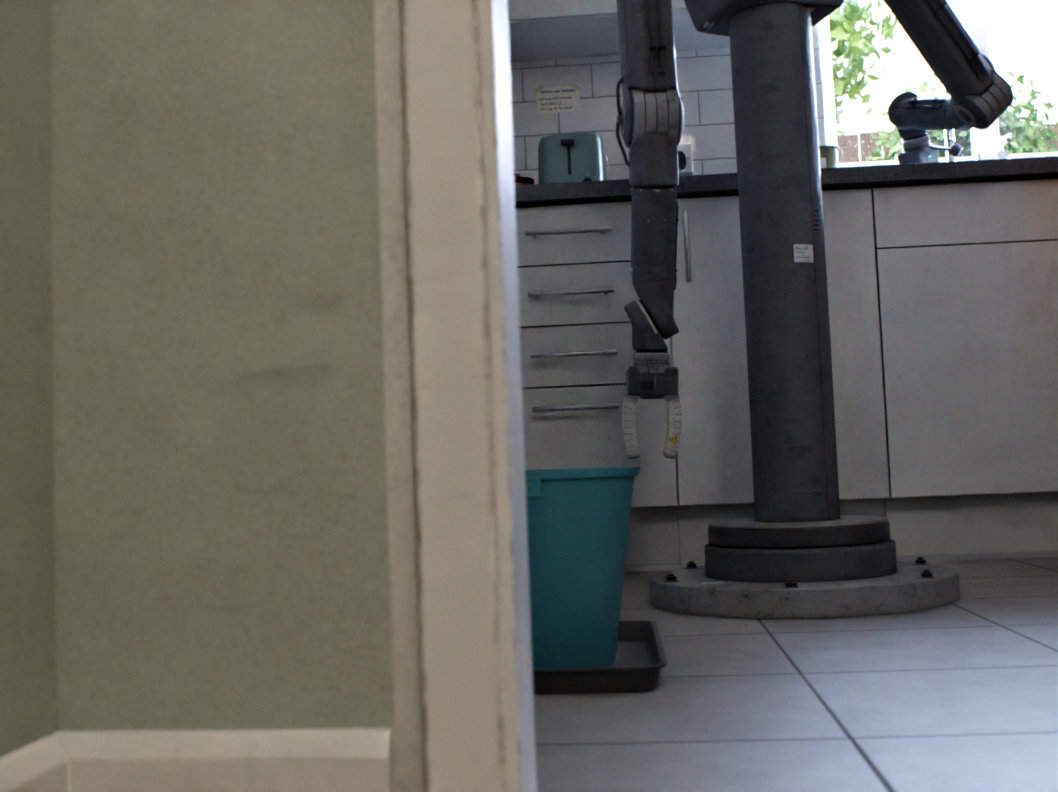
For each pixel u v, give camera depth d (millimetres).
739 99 2145
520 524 789
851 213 2731
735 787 913
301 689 743
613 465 2744
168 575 756
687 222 2722
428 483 728
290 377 757
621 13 2072
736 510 2775
